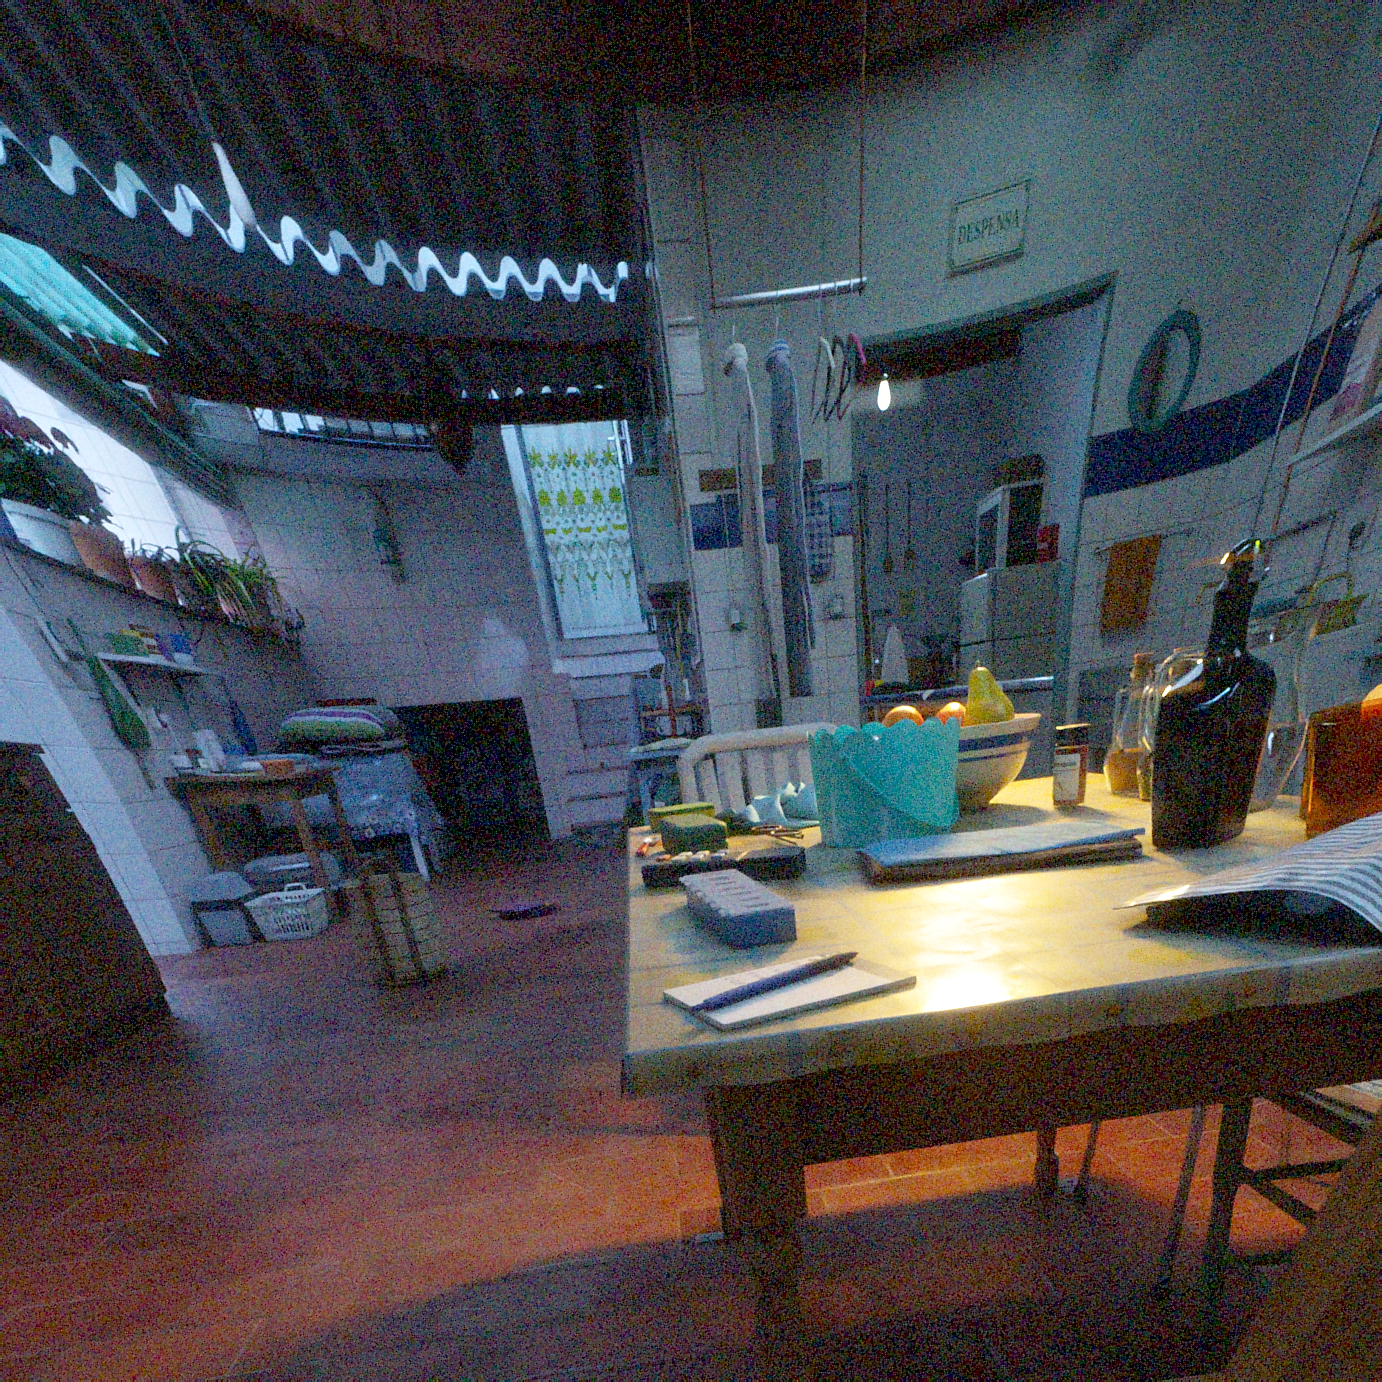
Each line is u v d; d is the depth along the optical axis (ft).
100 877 11.776
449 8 12.766
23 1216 7.388
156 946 16.267
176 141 15.328
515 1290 5.772
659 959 2.428
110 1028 11.592
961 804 4.384
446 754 30.307
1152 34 13.878
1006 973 2.008
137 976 12.052
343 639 24.708
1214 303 14.739
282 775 16.678
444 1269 6.081
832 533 14.917
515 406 21.335
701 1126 7.779
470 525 24.058
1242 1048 2.247
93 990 11.171
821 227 13.738
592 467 29.252
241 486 23.490
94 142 15.946
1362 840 2.187
